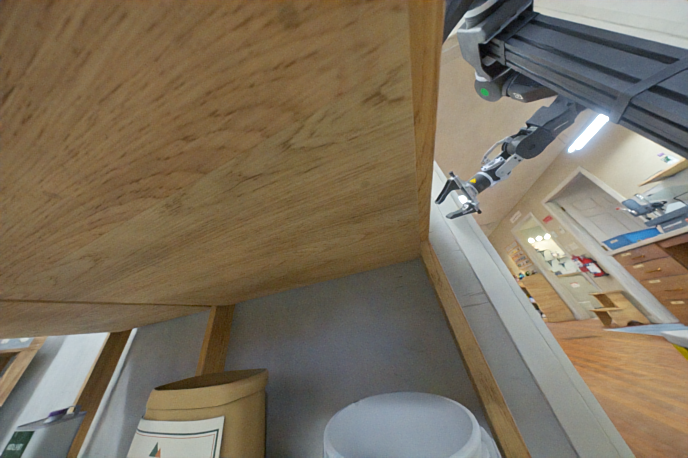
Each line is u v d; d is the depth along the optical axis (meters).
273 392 0.592
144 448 0.329
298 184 0.194
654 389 0.960
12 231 0.196
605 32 0.283
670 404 0.832
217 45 0.096
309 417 0.519
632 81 0.253
